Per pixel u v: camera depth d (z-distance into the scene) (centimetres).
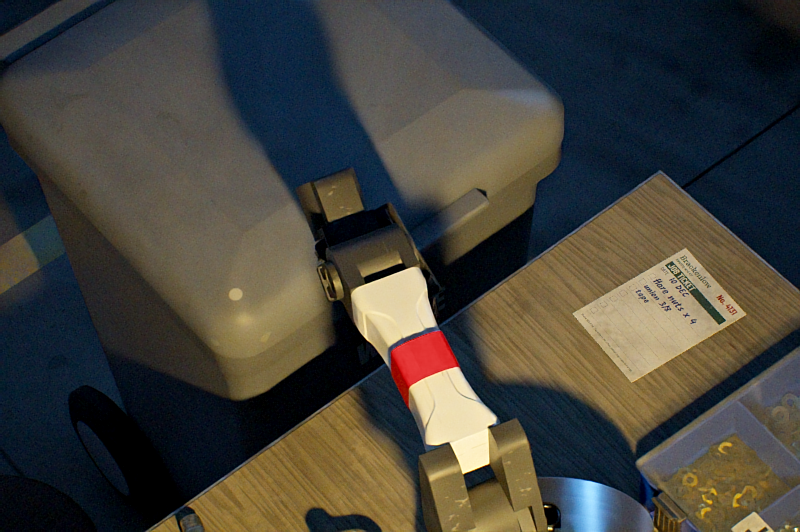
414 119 252.0
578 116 365.7
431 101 253.4
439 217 248.6
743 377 240.9
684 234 252.0
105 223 250.4
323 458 237.8
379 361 269.4
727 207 353.9
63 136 254.6
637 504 215.0
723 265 249.3
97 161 252.1
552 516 210.4
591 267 250.1
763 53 371.3
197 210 246.6
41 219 359.2
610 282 248.8
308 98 254.5
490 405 240.5
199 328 243.2
